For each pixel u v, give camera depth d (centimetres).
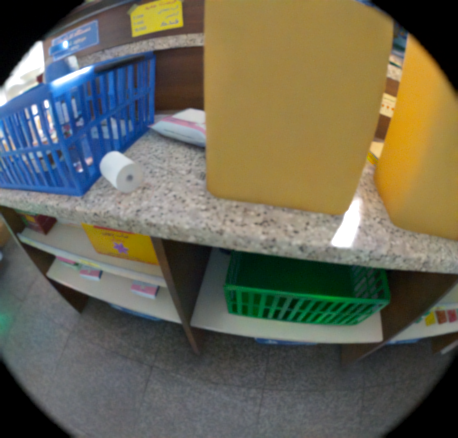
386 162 27.0
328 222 25.8
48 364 63.5
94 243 45.2
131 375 68.5
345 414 55.8
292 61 15.9
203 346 79.6
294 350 77.9
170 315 58.3
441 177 18.2
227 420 58.7
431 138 16.6
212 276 67.5
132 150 38.0
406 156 21.8
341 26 12.4
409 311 42.0
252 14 13.4
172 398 63.9
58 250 46.7
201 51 42.4
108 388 62.9
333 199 24.8
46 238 50.4
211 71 18.1
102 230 41.4
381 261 23.4
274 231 24.7
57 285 69.7
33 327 74.0
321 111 18.5
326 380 67.7
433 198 20.3
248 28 14.5
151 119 44.7
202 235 25.7
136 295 61.9
